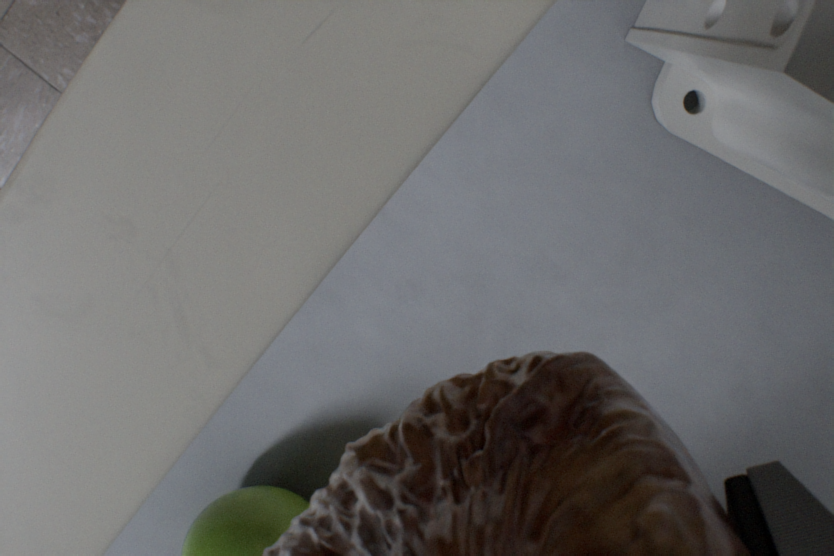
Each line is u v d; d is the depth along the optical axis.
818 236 0.188
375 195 0.181
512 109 0.176
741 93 0.154
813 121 0.129
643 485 0.055
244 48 0.171
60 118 0.173
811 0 0.100
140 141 0.175
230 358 0.191
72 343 0.188
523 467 0.061
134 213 0.180
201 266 0.184
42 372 0.189
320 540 0.069
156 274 0.184
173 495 0.199
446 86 0.176
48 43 0.877
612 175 0.182
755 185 0.184
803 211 0.186
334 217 0.182
